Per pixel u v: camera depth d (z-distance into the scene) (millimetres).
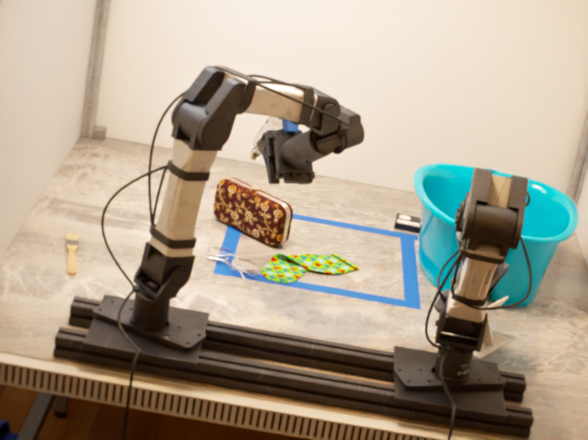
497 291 2809
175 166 2234
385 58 3231
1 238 2549
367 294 2748
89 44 3170
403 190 3358
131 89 3266
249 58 3234
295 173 2495
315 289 2723
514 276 2785
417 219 3148
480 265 2181
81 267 2610
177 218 2249
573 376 2577
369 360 2405
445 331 2333
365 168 3337
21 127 2555
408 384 2304
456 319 2315
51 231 2738
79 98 3169
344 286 2764
